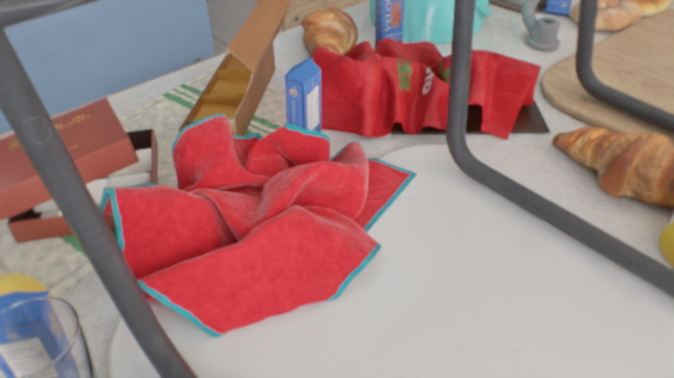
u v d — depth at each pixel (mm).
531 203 503
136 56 891
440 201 531
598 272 464
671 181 515
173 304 414
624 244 458
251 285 427
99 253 341
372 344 415
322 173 490
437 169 568
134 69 900
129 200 443
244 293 424
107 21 836
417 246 488
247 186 541
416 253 482
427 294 449
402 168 566
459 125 536
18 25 757
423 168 569
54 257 495
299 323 429
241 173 507
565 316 431
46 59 803
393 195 535
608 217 530
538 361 402
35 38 780
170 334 423
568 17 860
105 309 456
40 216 533
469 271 466
